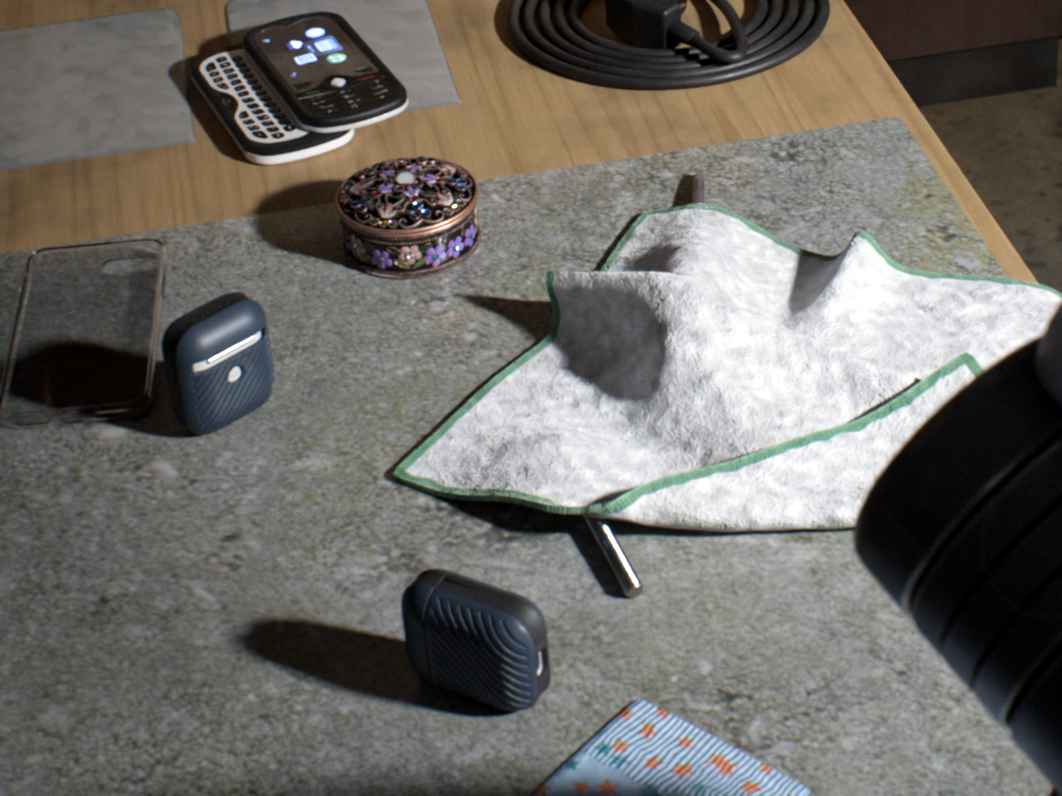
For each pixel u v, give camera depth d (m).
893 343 1.060
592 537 0.951
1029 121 2.911
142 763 0.843
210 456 1.005
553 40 1.327
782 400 1.003
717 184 1.192
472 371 1.055
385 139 1.245
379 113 1.238
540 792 0.825
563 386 1.038
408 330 1.085
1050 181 2.784
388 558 0.943
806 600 0.914
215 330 0.994
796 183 1.190
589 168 1.209
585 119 1.258
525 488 0.957
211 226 1.170
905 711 0.858
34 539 0.957
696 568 0.933
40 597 0.925
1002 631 0.441
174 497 0.980
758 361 1.013
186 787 0.833
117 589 0.929
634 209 1.173
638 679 0.878
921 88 2.937
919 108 2.948
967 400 0.451
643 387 1.015
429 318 1.093
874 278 1.093
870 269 1.094
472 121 1.259
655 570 0.932
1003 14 2.880
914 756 0.838
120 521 0.967
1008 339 1.059
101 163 1.231
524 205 1.179
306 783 0.834
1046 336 0.439
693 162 1.211
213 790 0.831
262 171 1.219
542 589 0.924
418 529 0.959
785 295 1.096
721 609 0.911
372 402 1.036
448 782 0.833
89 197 1.201
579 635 0.900
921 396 1.001
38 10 1.393
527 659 0.843
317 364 1.063
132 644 0.900
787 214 1.164
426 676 0.866
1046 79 2.978
